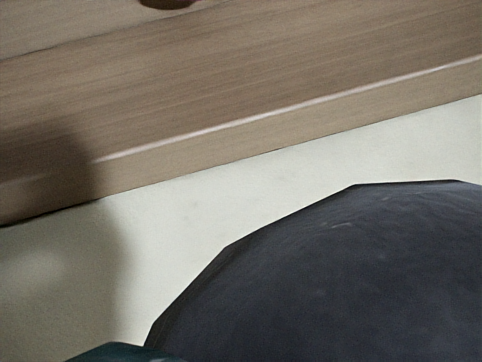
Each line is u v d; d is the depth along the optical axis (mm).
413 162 477
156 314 440
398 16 505
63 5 508
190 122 475
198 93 486
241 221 466
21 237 473
